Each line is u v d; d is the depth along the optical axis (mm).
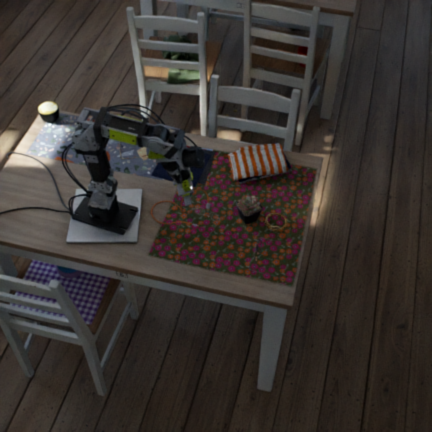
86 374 2532
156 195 2186
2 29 4214
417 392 2475
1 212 2127
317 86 3527
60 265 2122
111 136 1747
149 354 2593
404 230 3032
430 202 3154
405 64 3934
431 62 3951
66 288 2273
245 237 2060
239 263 1990
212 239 2055
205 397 2466
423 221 3071
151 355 2590
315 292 2796
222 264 1987
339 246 2968
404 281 2833
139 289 2809
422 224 3058
